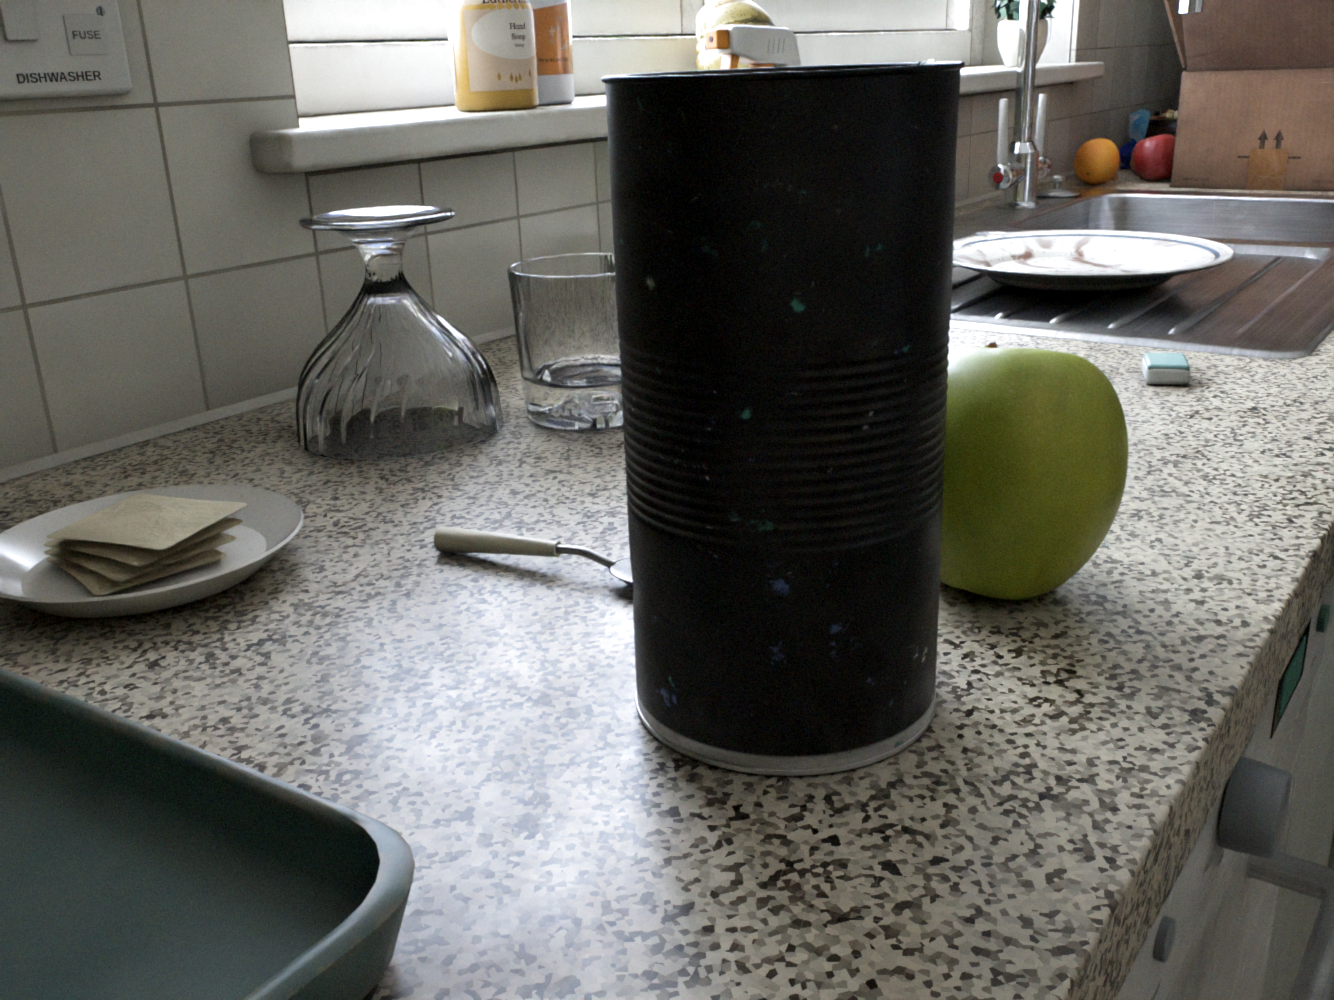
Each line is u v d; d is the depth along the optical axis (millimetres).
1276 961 886
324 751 394
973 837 338
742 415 334
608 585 509
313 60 969
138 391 735
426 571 531
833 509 342
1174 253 1146
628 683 429
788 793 361
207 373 771
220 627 485
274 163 759
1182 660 429
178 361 753
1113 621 459
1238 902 650
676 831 346
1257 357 824
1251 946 733
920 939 300
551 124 933
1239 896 649
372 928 272
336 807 314
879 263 322
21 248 665
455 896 322
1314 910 1195
